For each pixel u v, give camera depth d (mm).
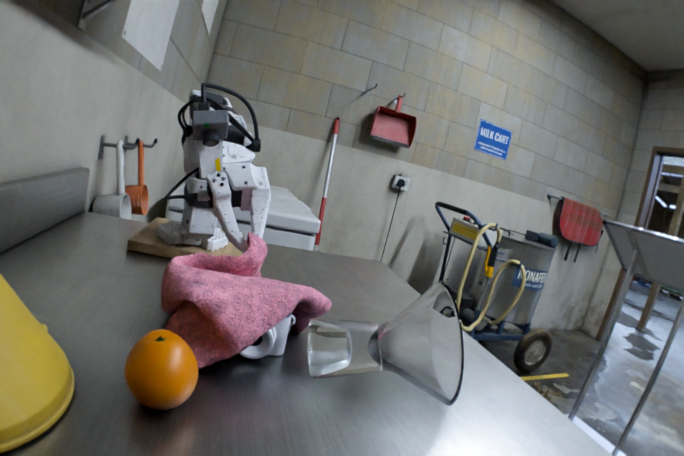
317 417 250
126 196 718
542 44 2660
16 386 148
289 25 2122
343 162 2413
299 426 235
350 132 2382
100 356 242
